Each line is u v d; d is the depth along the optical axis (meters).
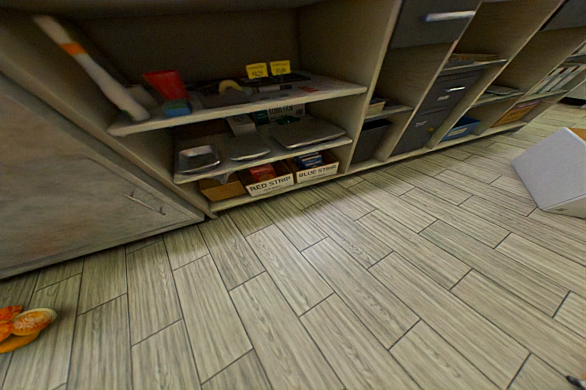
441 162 1.194
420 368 0.496
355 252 0.759
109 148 0.459
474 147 1.304
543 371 0.478
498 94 0.955
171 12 0.566
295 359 0.525
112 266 0.779
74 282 0.736
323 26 0.630
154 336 0.586
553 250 0.715
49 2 0.324
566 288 0.618
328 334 0.563
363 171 1.172
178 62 0.725
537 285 0.628
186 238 0.864
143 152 0.547
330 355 0.527
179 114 0.469
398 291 0.640
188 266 0.758
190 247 0.826
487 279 0.652
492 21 0.693
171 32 0.649
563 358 0.494
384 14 0.436
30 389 0.511
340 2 0.527
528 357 0.500
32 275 0.770
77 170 0.432
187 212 0.730
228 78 0.792
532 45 0.880
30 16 0.384
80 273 0.766
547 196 0.851
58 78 0.370
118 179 0.491
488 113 1.142
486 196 0.948
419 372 0.490
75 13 0.451
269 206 0.989
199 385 0.498
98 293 0.698
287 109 0.959
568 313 0.566
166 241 0.858
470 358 0.505
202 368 0.522
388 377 0.487
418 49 0.641
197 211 0.801
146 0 0.371
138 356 0.551
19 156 0.364
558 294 0.605
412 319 0.578
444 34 0.505
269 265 0.740
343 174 1.020
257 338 0.566
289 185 0.966
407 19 0.438
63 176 0.432
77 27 0.550
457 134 1.202
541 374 0.475
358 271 0.700
